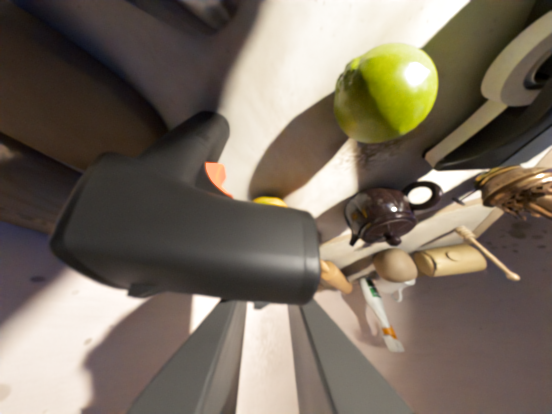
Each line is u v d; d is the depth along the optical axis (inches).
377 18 3.91
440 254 14.11
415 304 21.90
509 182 6.73
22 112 4.30
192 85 4.81
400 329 21.21
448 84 5.04
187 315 10.28
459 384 16.61
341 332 2.03
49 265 6.31
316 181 8.06
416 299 22.15
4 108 4.22
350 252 15.57
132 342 7.58
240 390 11.63
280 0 3.64
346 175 7.83
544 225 20.16
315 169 7.47
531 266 18.77
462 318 19.09
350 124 4.24
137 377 7.31
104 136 4.89
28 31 3.35
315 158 6.99
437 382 17.35
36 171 6.07
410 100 3.33
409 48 3.21
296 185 8.23
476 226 12.42
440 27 4.07
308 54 4.37
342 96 3.98
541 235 19.80
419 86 3.21
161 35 3.99
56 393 5.48
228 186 8.10
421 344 19.52
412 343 19.94
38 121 4.49
